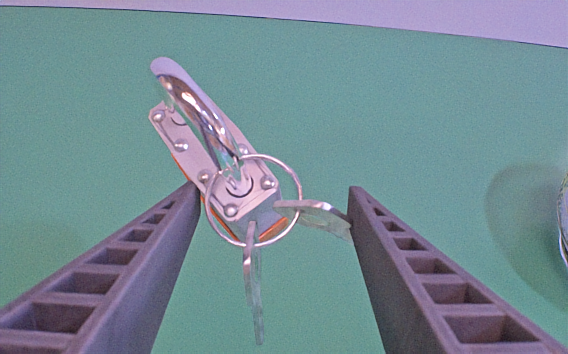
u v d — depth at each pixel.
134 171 0.411
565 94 0.580
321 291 0.361
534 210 0.444
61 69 0.484
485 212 0.434
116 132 0.437
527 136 0.514
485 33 0.633
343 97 0.513
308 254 0.381
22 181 0.388
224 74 0.511
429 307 0.070
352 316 0.351
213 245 0.375
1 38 0.506
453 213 0.428
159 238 0.094
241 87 0.501
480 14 0.607
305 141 0.462
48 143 0.418
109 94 0.469
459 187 0.450
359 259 0.123
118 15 0.559
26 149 0.410
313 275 0.369
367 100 0.515
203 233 0.380
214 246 0.374
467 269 0.391
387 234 0.102
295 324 0.341
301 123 0.478
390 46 0.590
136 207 0.387
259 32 0.571
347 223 0.132
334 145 0.464
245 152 0.141
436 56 0.591
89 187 0.394
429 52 0.594
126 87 0.479
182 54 0.525
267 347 0.328
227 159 0.113
